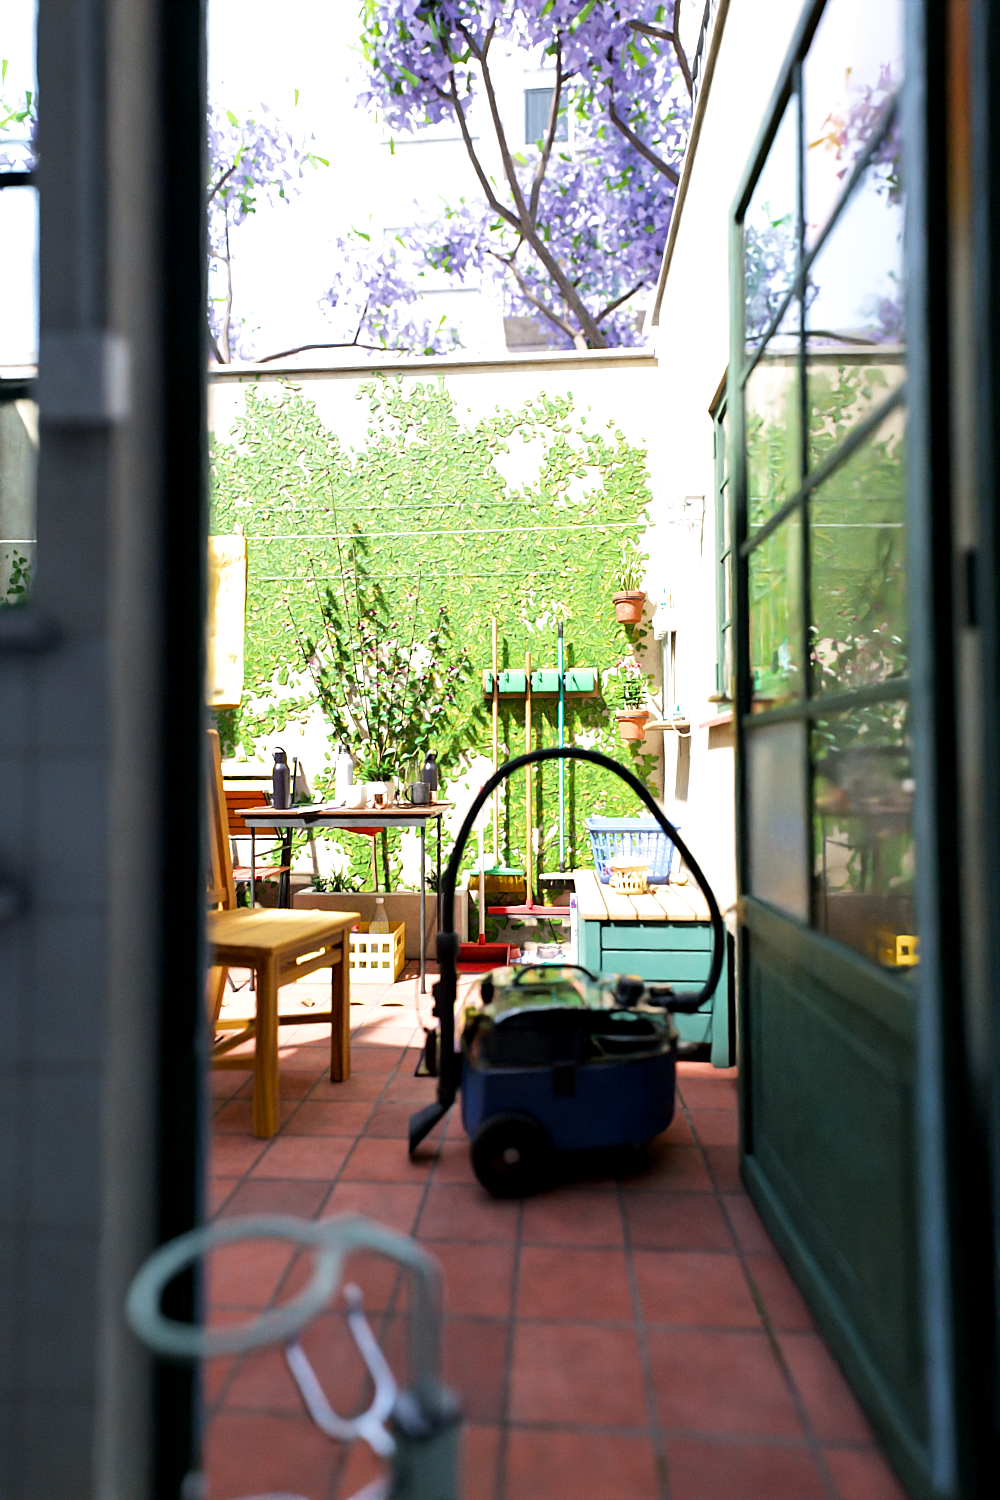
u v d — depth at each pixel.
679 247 3.296
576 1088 1.664
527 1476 0.991
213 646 0.917
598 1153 1.808
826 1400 1.108
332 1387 1.133
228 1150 1.835
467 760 3.913
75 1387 0.754
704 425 2.764
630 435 3.905
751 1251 1.443
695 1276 1.373
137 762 0.817
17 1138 0.766
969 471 1.009
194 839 0.865
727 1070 2.302
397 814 3.108
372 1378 1.149
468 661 3.922
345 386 4.013
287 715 3.978
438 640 3.863
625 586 3.765
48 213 0.792
